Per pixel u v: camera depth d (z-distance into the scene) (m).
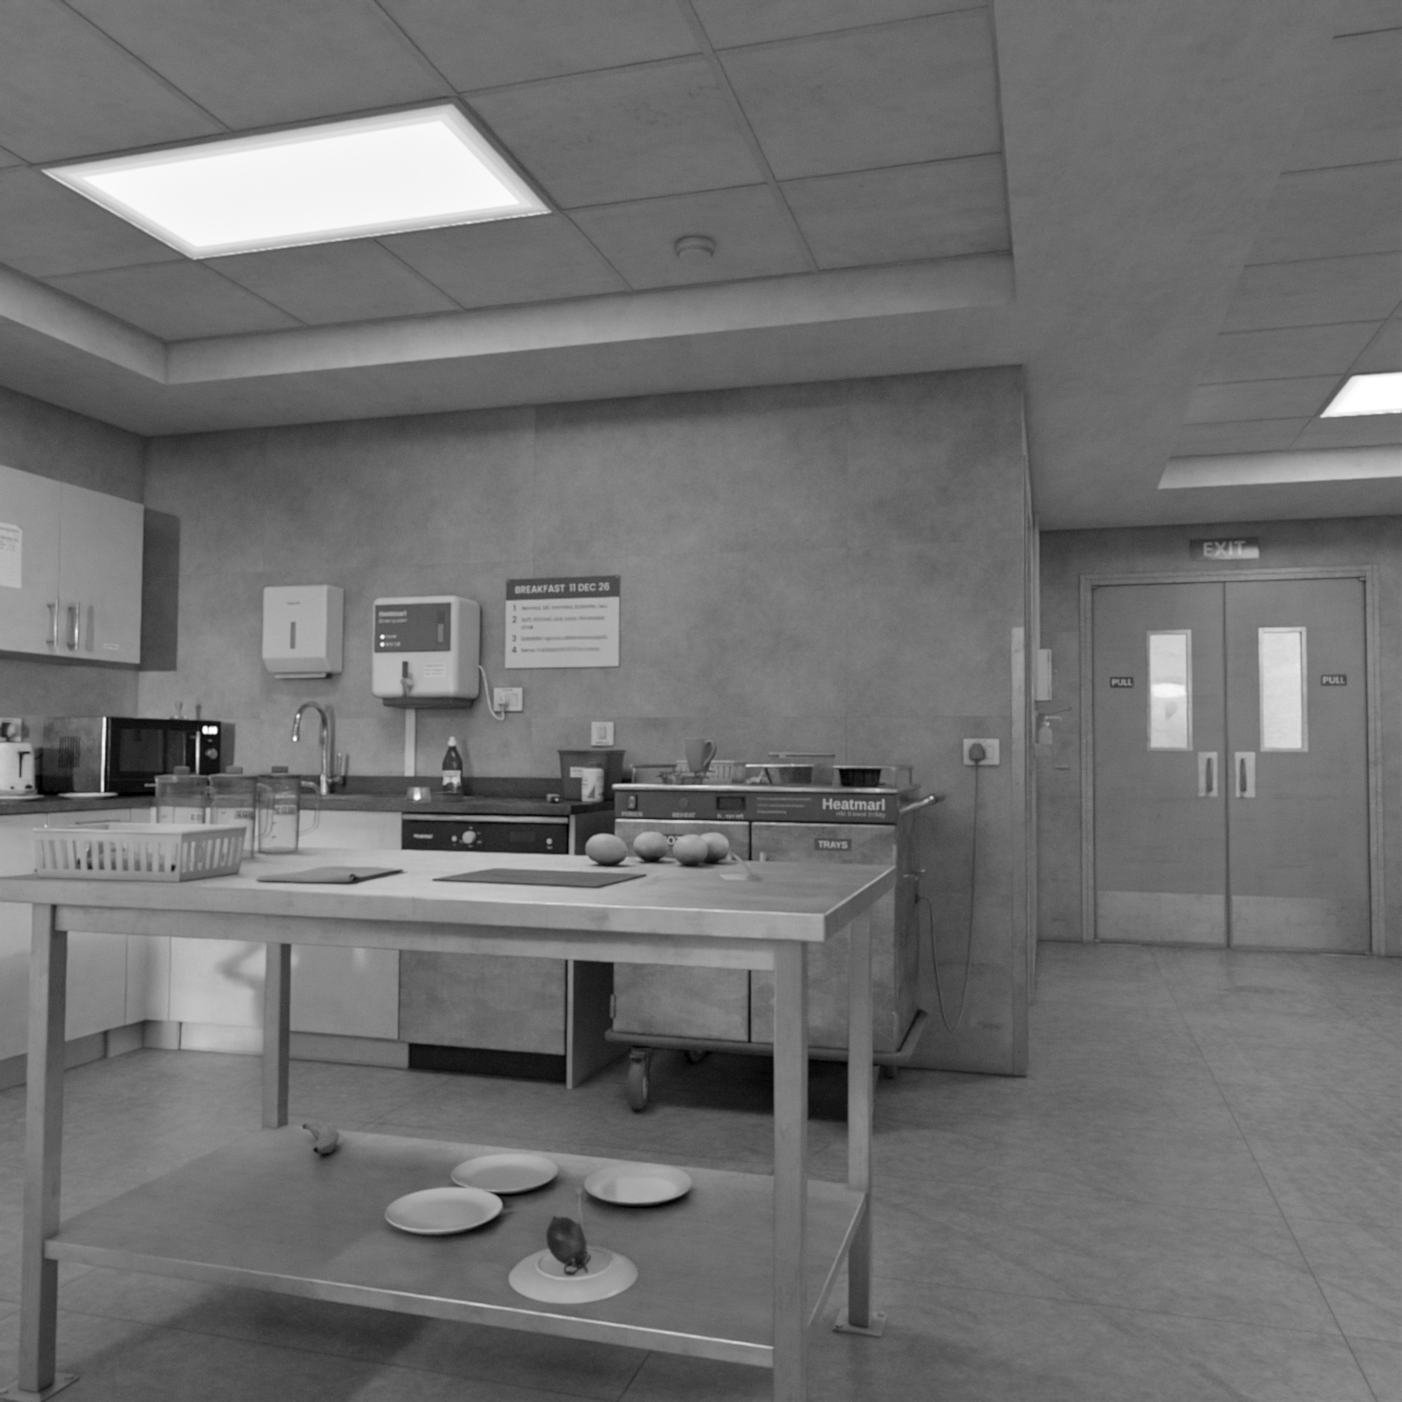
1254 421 5.288
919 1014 3.950
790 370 4.167
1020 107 2.474
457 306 3.989
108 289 3.870
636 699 4.426
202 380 4.326
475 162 3.020
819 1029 3.473
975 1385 2.025
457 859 2.394
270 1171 2.324
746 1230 2.049
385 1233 2.026
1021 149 2.645
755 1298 1.792
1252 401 5.004
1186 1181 3.011
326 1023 4.070
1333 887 6.567
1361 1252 2.583
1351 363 4.518
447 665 4.412
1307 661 6.651
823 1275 1.873
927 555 4.150
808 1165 3.111
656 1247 1.975
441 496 4.687
